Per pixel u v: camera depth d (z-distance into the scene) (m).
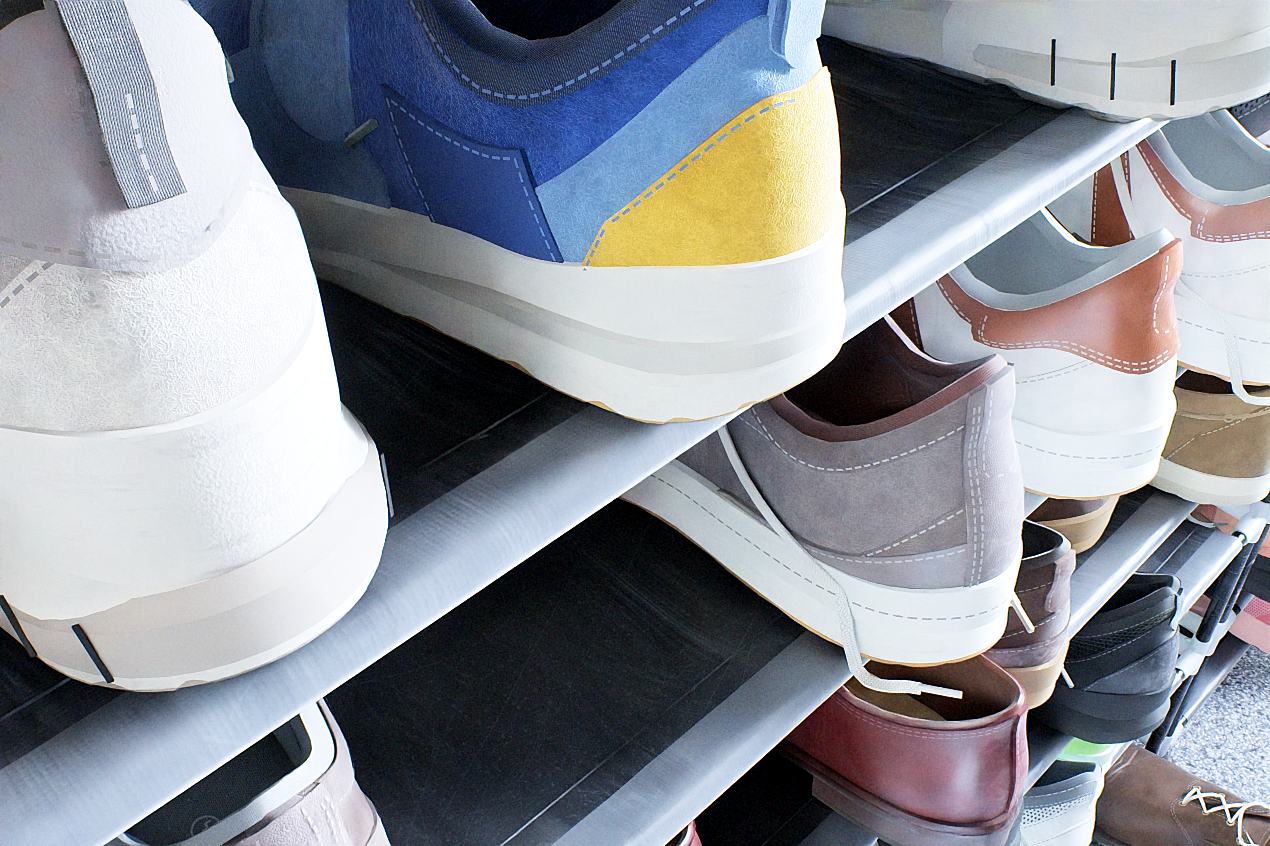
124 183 0.173
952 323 0.478
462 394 0.306
